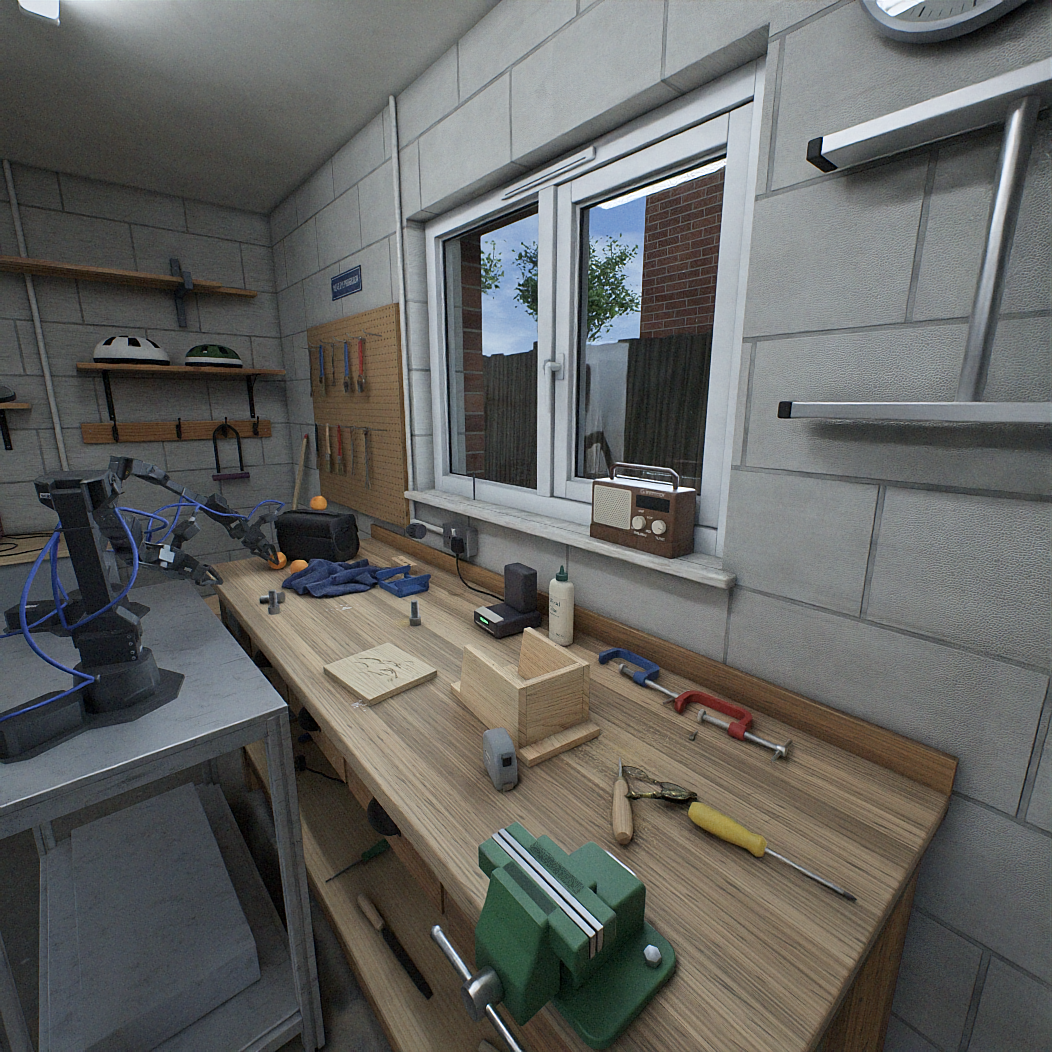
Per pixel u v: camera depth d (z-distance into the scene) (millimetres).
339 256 2153
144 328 2487
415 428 1882
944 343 726
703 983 533
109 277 2252
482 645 1270
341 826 1589
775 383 906
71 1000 1198
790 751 886
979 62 660
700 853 686
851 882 645
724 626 1049
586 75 1110
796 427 890
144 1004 1099
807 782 814
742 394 953
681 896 627
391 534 2114
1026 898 745
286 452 2987
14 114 1769
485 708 949
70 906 1421
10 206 2146
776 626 967
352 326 2105
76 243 2289
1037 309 653
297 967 1143
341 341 2207
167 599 1573
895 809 761
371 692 1037
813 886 640
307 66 1514
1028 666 707
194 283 2366
